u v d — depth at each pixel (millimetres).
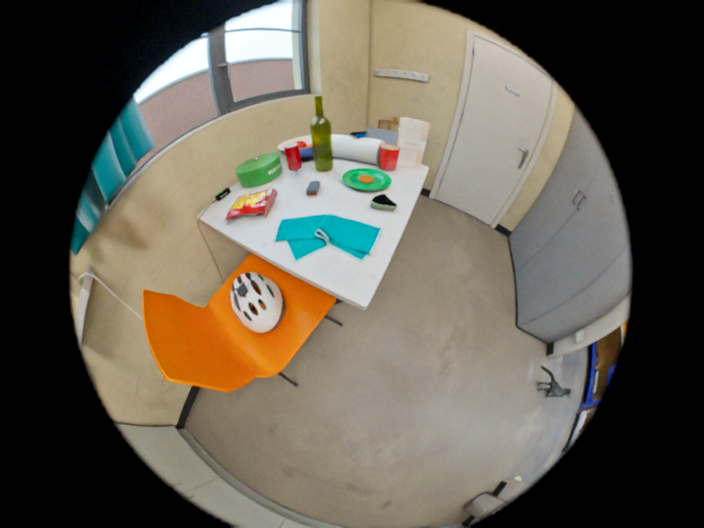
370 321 1013
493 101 519
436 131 1094
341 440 626
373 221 414
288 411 709
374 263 347
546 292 665
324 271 336
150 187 236
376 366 868
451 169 1335
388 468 500
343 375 842
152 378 319
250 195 432
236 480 296
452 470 404
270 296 497
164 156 229
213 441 472
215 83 208
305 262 348
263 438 585
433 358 875
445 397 734
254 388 763
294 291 623
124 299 219
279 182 542
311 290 620
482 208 1451
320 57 413
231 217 407
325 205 451
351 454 571
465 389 742
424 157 1387
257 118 485
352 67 640
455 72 478
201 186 452
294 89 568
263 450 532
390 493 363
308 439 619
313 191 464
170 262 436
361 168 549
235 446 502
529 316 788
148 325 198
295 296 611
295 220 408
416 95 868
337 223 399
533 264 898
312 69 501
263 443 564
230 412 644
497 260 1275
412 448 571
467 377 783
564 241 521
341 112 937
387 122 1238
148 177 209
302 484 408
